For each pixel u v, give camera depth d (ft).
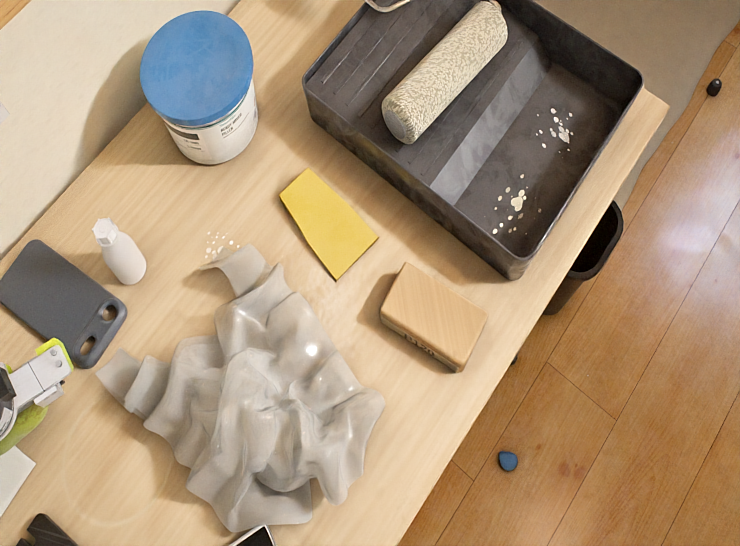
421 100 2.477
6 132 2.447
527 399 4.956
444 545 4.627
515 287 2.510
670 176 5.552
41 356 2.094
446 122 2.662
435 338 2.360
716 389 4.918
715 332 5.069
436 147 2.628
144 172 2.762
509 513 4.681
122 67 2.758
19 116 2.459
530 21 2.791
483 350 2.430
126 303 2.559
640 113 2.753
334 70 2.686
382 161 2.567
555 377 5.004
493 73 2.740
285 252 2.604
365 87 2.678
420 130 2.516
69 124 2.677
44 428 2.403
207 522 2.263
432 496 4.745
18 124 2.473
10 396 1.951
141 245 2.644
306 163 2.741
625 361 5.023
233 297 2.548
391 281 2.541
